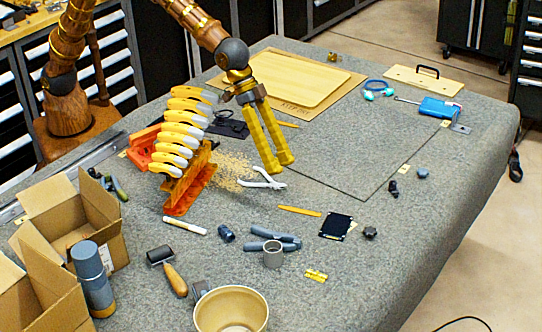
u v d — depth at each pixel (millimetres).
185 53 3477
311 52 2528
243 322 1345
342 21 4845
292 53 2528
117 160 1935
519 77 3044
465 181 1770
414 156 1877
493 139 1940
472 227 2754
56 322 1080
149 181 1833
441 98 2169
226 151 1948
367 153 1893
